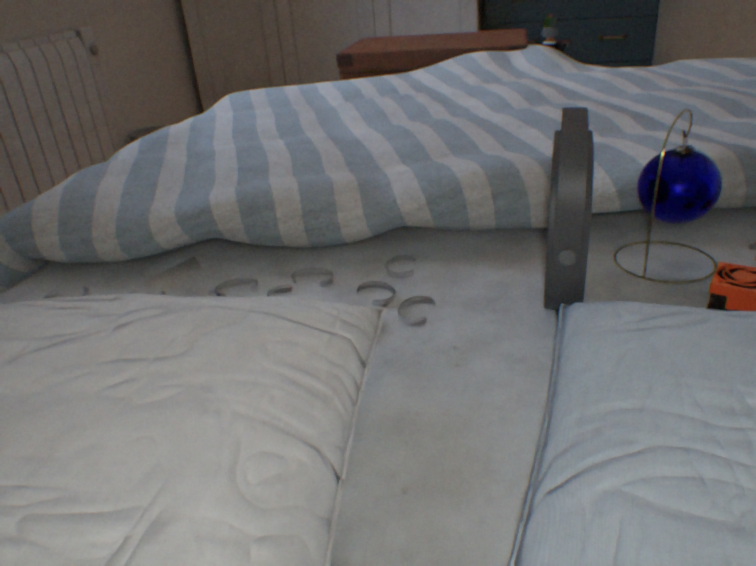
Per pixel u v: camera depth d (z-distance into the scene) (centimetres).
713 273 81.5
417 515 50.4
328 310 59.9
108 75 274.0
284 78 328.2
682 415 39.7
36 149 220.6
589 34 301.7
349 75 189.4
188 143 124.9
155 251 93.6
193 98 346.4
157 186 100.0
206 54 330.9
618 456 38.3
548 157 100.0
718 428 37.8
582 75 153.1
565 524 35.1
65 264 98.6
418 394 64.2
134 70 292.4
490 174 91.4
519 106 133.5
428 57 182.5
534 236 96.3
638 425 40.2
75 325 53.7
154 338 51.0
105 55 271.6
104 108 256.6
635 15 294.2
